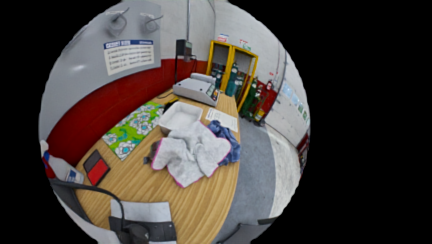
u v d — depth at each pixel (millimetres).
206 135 324
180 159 248
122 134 357
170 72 649
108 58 202
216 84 1934
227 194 194
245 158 1162
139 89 459
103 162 241
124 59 267
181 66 755
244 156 1191
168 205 177
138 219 136
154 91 587
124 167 255
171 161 264
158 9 153
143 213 153
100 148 294
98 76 209
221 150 254
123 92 372
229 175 240
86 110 229
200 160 262
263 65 1055
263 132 1616
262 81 1373
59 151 115
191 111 446
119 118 413
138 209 159
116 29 121
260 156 1143
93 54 136
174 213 167
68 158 164
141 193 202
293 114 838
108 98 310
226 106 568
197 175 236
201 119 445
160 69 531
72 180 117
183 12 283
